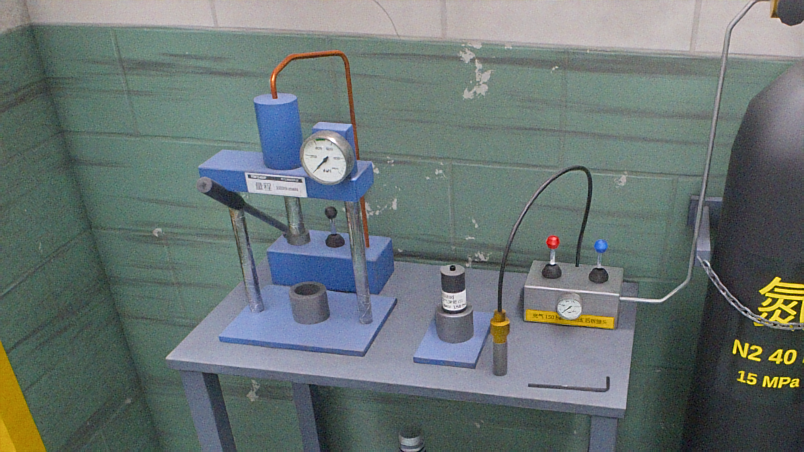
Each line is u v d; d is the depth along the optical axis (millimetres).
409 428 1642
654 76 1297
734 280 1231
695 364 1401
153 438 1950
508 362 1262
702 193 1236
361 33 1335
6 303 1440
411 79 1364
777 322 1216
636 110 1331
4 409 1458
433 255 1550
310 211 1541
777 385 1288
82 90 1474
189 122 1477
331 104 1413
